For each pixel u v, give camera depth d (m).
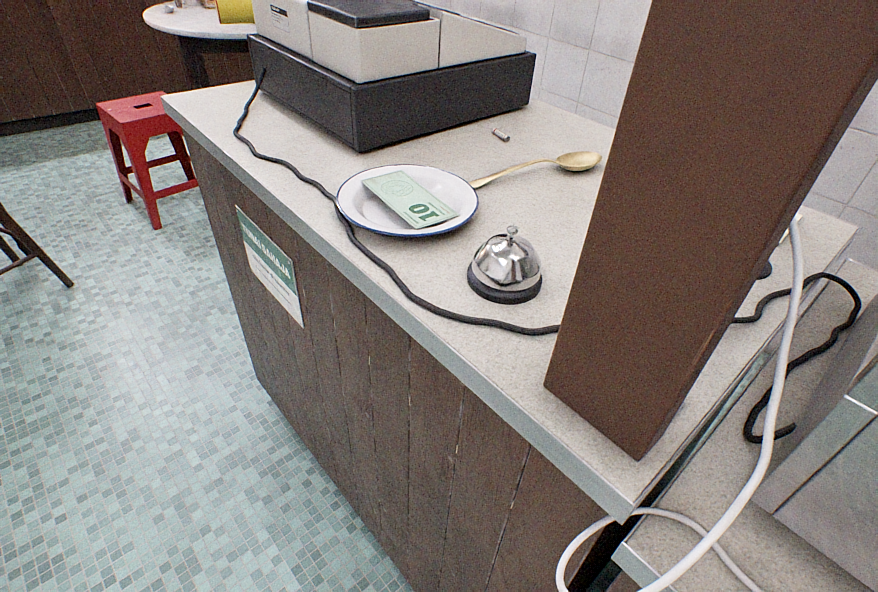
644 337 0.321
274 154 0.741
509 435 0.472
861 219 1.401
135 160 1.929
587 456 0.377
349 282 0.616
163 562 1.104
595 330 0.351
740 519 0.397
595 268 0.329
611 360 0.351
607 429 0.384
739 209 0.243
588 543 0.443
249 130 0.803
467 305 0.504
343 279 0.626
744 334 0.498
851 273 0.689
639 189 0.281
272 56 0.832
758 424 0.473
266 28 0.839
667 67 0.242
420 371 0.564
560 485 0.439
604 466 0.371
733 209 0.245
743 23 0.211
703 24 0.222
